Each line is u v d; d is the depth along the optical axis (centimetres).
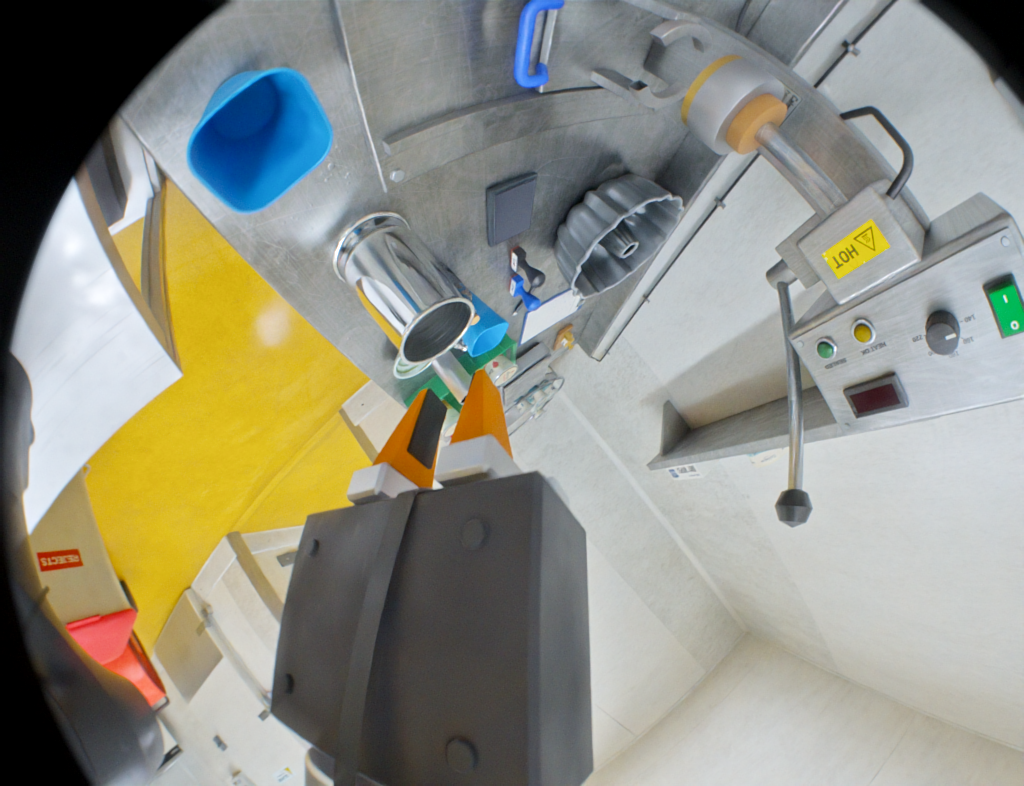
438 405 12.5
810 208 35.4
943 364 13.2
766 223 44.3
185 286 42.0
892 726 77.9
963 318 10.0
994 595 32.5
